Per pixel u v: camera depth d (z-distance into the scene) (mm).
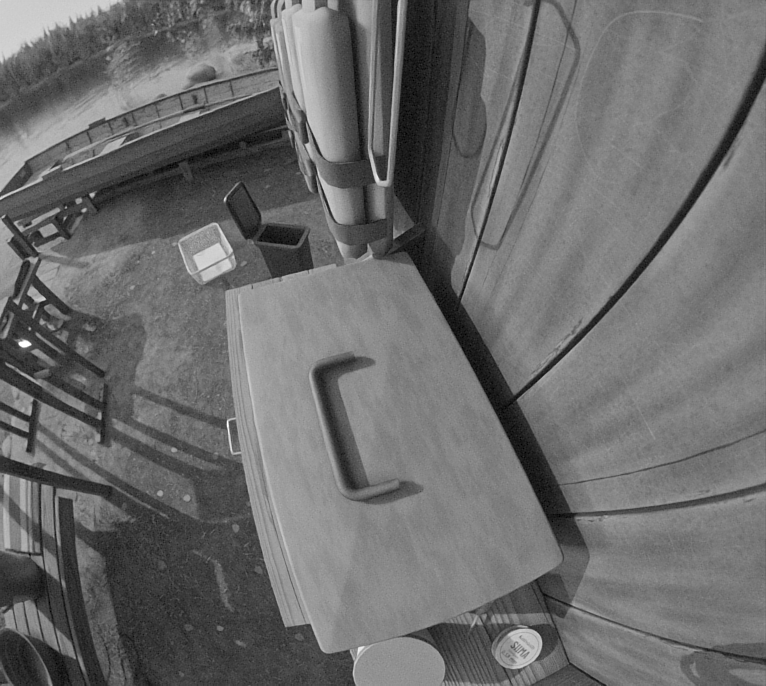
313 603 171
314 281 358
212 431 1369
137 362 1583
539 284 223
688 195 97
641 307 138
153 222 2366
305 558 193
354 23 196
